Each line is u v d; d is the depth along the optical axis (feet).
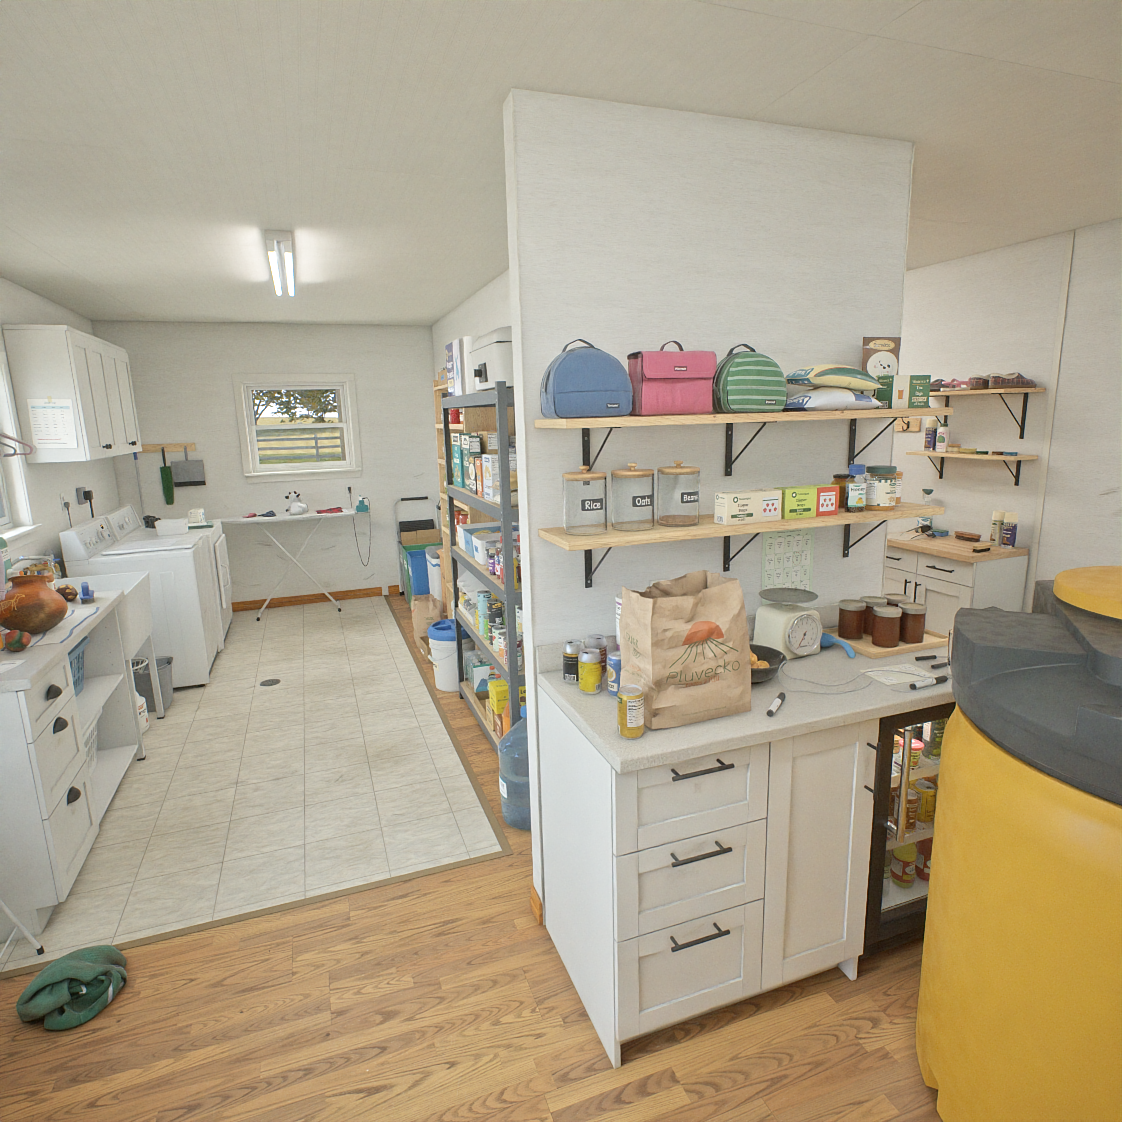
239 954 7.377
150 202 8.782
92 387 14.073
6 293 12.994
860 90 6.219
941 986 5.420
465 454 11.986
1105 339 11.229
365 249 11.518
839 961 6.609
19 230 9.855
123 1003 6.792
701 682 5.755
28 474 13.171
